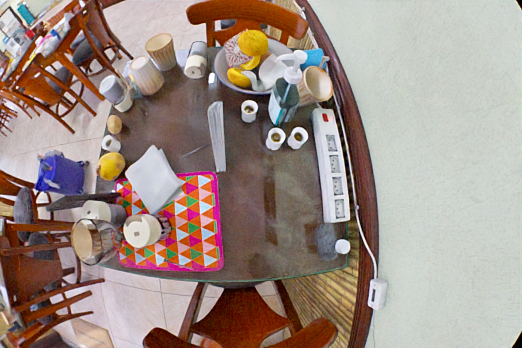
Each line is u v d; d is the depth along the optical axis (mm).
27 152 1216
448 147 138
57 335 670
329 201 352
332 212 347
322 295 515
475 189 91
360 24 273
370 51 274
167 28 1592
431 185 174
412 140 213
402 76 208
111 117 381
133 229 259
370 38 260
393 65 222
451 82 111
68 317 619
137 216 265
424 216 184
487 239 59
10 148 1227
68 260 989
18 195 629
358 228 360
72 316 661
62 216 1080
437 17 85
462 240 101
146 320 931
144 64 360
